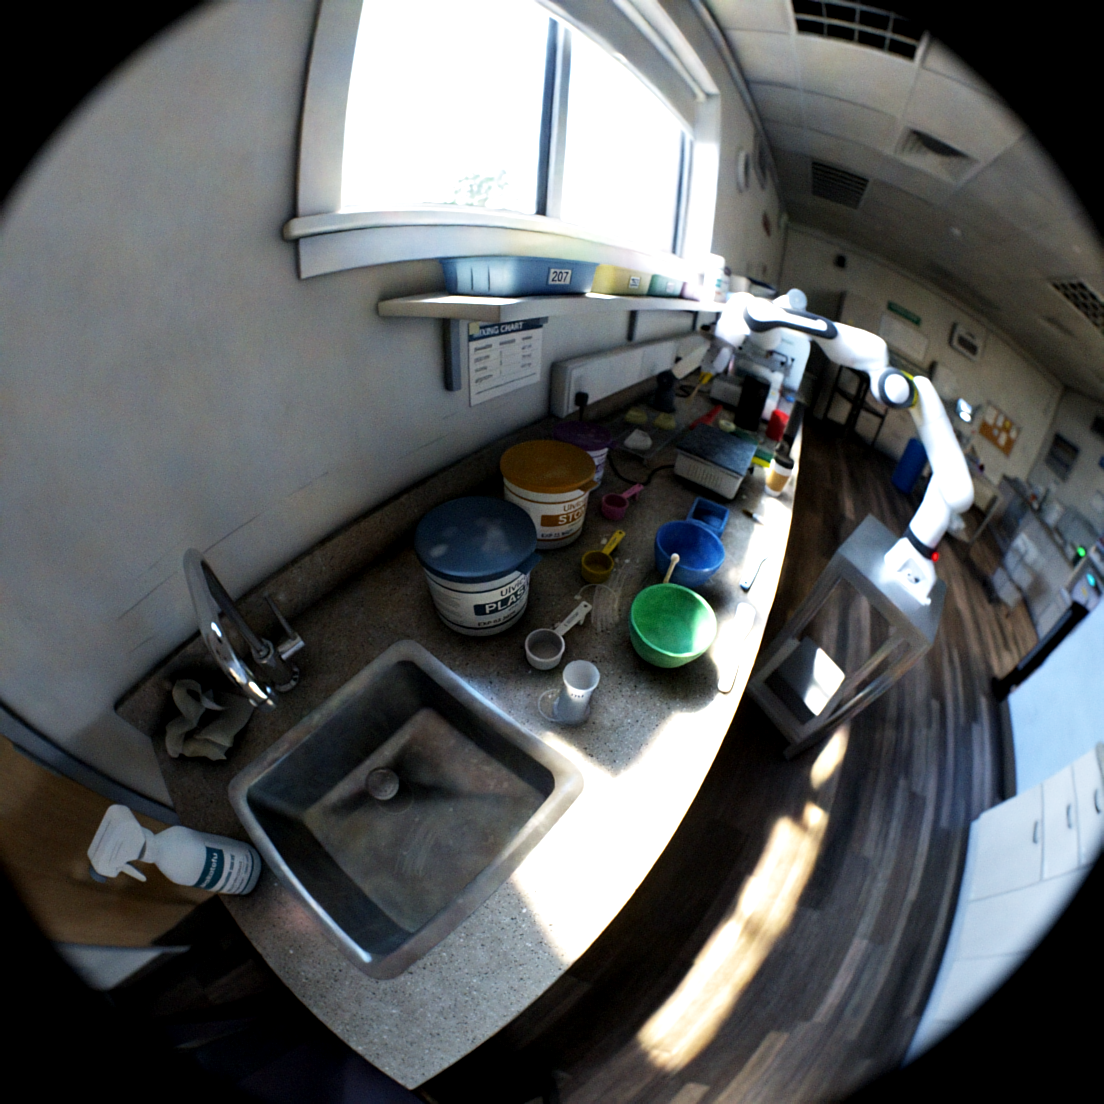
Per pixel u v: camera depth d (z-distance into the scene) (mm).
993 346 1820
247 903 176
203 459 317
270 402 368
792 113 769
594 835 326
